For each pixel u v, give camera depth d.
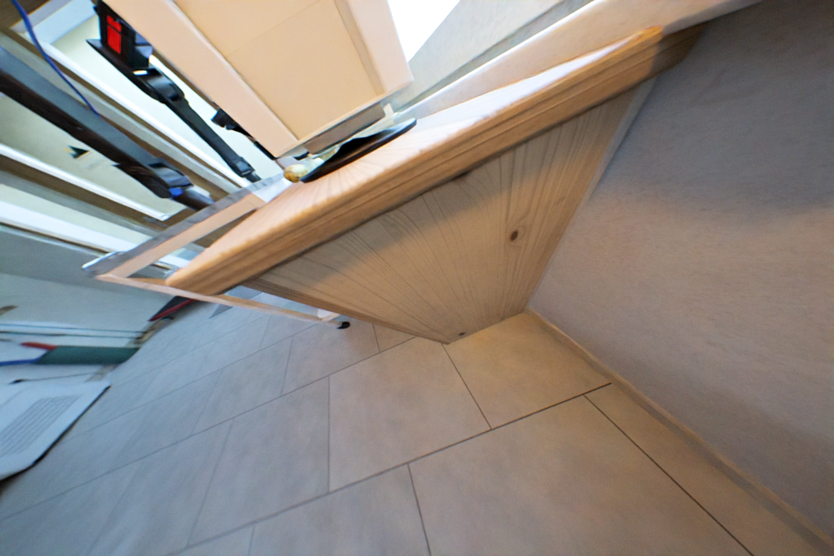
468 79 0.185
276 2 0.133
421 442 0.510
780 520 0.282
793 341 0.143
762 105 0.094
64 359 1.519
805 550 0.264
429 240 0.163
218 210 0.327
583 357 0.489
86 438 1.129
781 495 0.258
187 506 0.626
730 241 0.135
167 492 0.688
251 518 0.535
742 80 0.094
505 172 0.131
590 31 0.102
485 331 0.660
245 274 0.116
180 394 1.081
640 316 0.250
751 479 0.281
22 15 0.229
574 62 0.099
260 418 0.760
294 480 0.561
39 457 1.154
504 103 0.092
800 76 0.083
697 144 0.118
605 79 0.094
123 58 0.417
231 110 0.148
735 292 0.152
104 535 0.664
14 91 0.252
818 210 0.100
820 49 0.077
